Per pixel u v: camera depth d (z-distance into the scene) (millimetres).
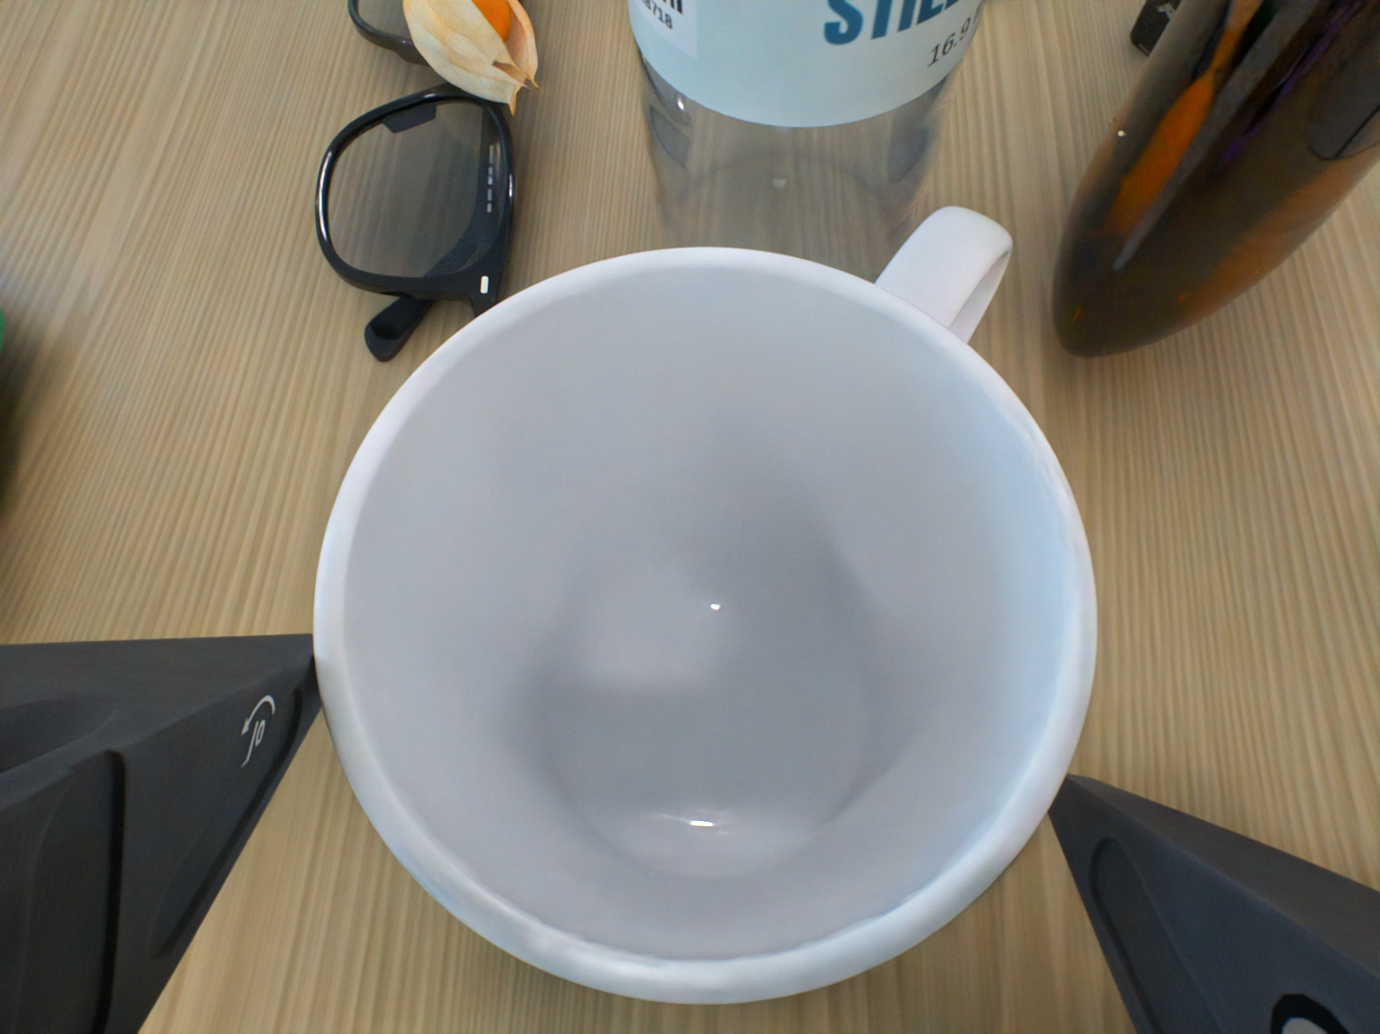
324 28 288
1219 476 211
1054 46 268
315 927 183
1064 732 95
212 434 231
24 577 218
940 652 146
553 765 175
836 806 173
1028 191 247
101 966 70
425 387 117
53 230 261
